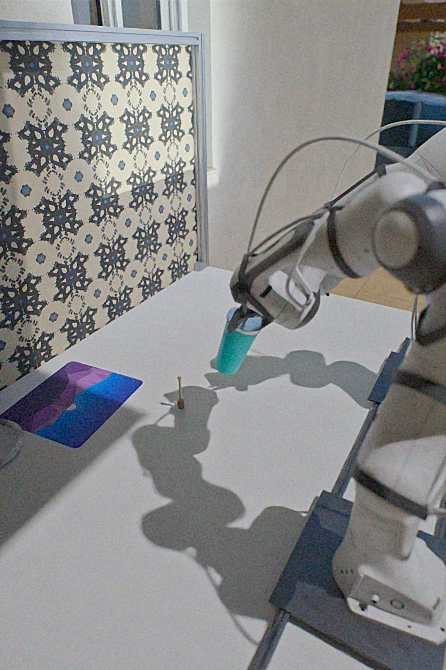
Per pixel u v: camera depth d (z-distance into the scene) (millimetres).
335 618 820
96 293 1688
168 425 1291
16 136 1259
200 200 2092
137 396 1402
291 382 1459
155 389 1432
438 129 6192
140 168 1721
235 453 1199
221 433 1263
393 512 627
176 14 2004
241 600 874
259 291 890
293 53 2731
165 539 986
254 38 2316
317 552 929
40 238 1413
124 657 792
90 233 1586
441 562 839
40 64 1266
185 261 2149
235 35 2165
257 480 1122
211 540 983
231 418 1315
